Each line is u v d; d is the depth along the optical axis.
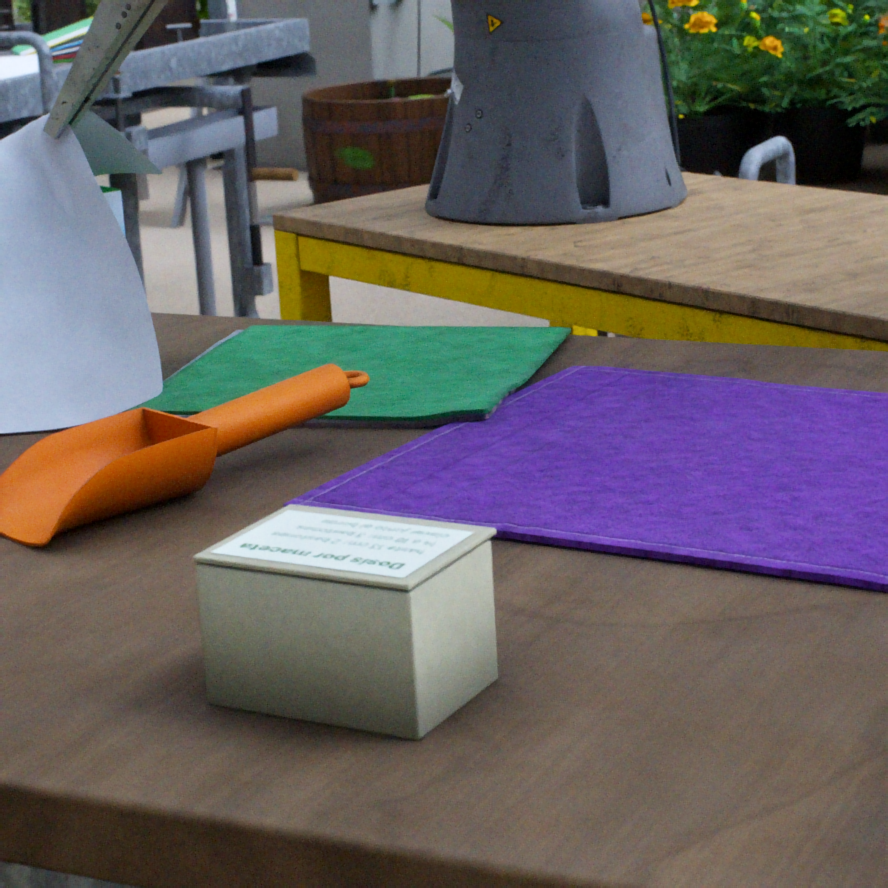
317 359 1.350
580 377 1.283
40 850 0.784
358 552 0.817
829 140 2.951
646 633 0.889
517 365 1.311
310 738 0.805
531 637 0.892
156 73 4.056
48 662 0.896
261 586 0.813
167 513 1.085
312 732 0.811
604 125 1.901
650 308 1.667
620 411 1.209
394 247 1.902
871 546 0.963
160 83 4.070
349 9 7.259
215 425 1.112
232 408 1.123
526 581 0.958
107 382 1.250
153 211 6.865
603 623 0.903
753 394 1.227
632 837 0.713
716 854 0.698
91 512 1.053
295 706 0.821
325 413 1.165
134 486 1.063
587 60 1.893
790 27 2.937
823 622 0.890
